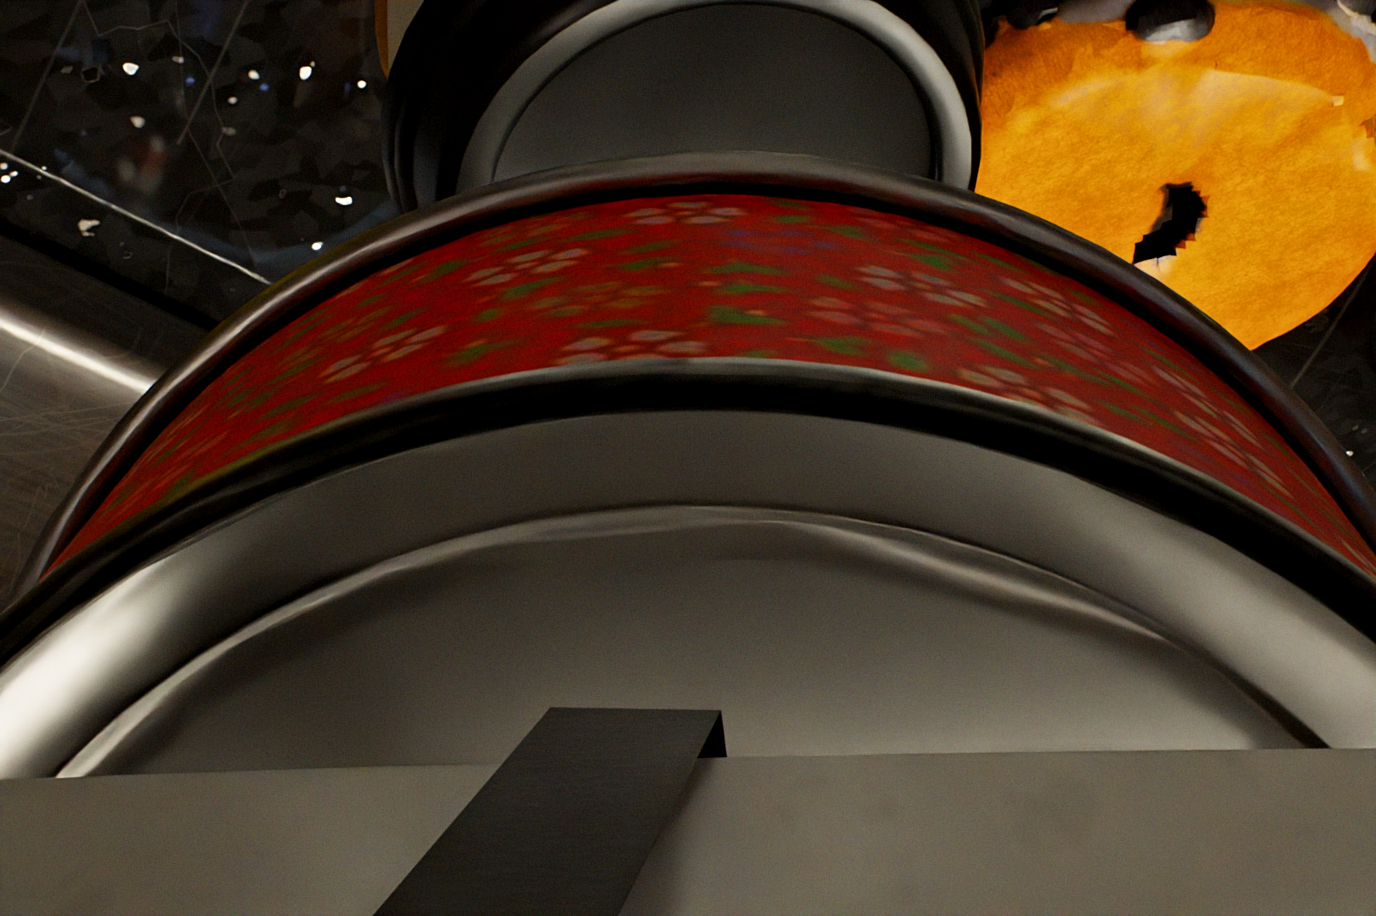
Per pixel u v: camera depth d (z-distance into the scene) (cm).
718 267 12.0
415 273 13.3
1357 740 10.4
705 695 10.3
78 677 10.4
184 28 38.6
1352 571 9.9
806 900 5.6
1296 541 9.9
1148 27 38.1
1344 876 5.7
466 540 10.2
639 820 5.6
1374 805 6.2
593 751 6.4
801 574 10.2
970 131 28.4
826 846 6.0
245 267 41.9
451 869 5.2
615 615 10.3
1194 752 6.7
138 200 40.6
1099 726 10.3
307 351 12.5
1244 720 10.3
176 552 10.0
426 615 10.3
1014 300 12.4
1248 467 11.4
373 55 39.6
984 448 9.8
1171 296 13.9
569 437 10.1
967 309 11.9
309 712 10.4
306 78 39.7
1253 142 39.7
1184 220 41.0
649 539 10.2
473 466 10.2
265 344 13.8
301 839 6.1
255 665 10.4
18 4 37.8
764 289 11.5
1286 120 39.5
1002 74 38.6
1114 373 11.7
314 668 10.4
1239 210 40.8
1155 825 6.1
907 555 10.2
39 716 10.5
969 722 10.3
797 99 28.0
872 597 10.2
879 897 5.6
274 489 9.9
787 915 5.5
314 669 10.4
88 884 5.9
